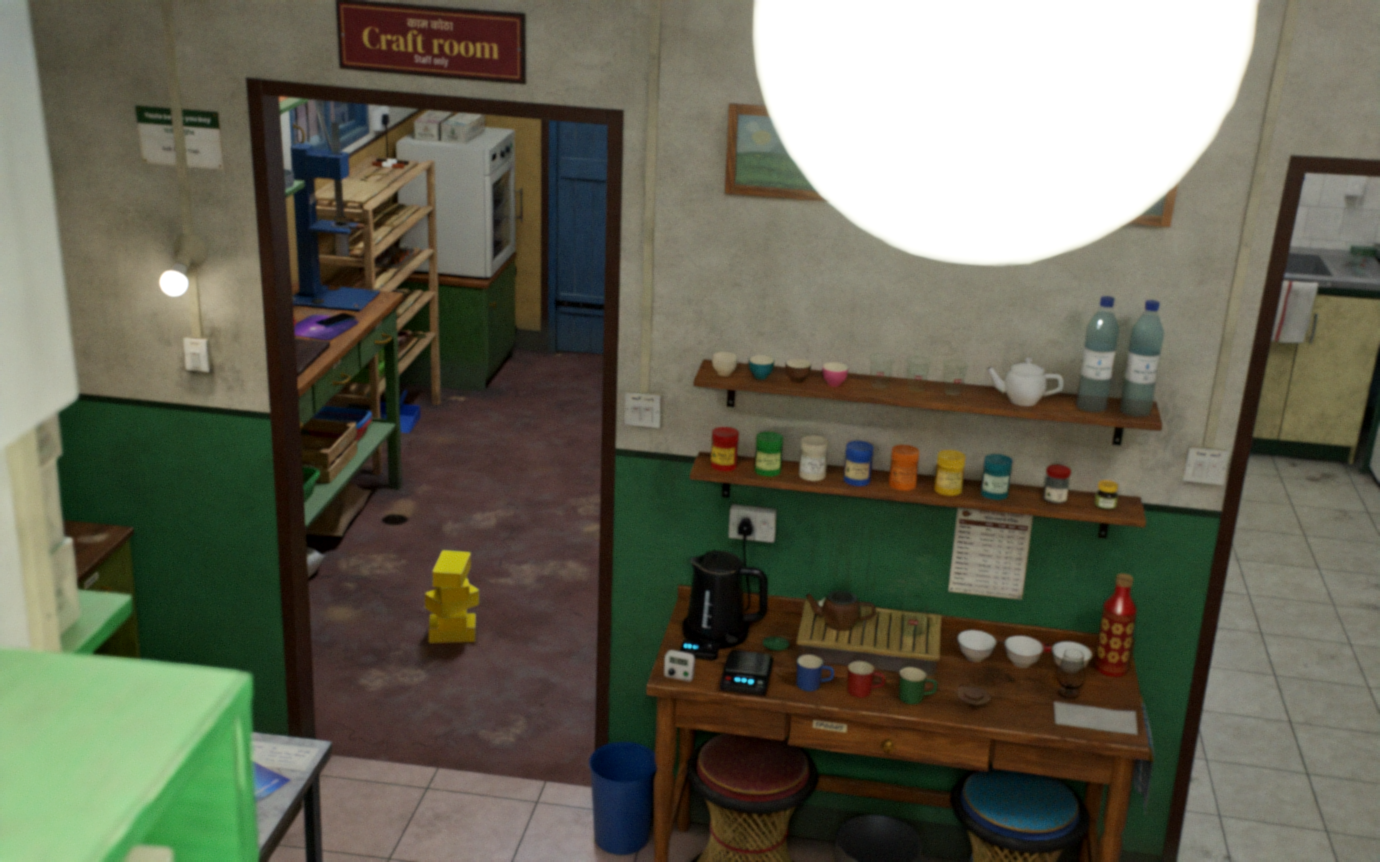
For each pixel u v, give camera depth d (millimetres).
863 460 4266
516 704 5468
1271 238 4013
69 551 1602
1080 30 427
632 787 4661
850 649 4307
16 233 1224
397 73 4192
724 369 4226
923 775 4737
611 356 4396
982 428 4311
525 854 4754
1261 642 6076
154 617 4955
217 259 4480
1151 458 4269
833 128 463
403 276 7154
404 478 7061
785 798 4371
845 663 4330
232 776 1127
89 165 4436
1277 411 7560
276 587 4848
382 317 6447
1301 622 6230
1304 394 7512
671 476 4508
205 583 4882
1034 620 4496
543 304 8474
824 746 4225
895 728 4167
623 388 4432
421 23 4133
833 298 4242
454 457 7284
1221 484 4238
